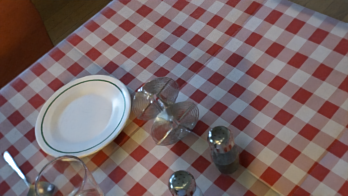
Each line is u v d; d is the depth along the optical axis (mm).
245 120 691
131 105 742
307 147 637
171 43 836
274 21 792
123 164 694
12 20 1247
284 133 660
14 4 1237
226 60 775
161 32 860
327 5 1824
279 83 717
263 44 772
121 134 732
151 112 717
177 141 694
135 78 803
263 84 724
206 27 835
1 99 830
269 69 738
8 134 785
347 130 637
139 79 799
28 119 796
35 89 832
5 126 795
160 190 651
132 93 782
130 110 735
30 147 760
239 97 721
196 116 680
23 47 1288
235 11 835
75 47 876
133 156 699
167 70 796
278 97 701
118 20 901
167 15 882
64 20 2186
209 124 702
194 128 704
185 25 854
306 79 706
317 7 1830
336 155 619
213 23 835
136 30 877
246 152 655
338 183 594
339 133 638
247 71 749
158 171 671
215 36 815
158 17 885
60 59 864
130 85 795
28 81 845
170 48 829
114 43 867
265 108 695
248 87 728
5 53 1261
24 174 728
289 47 751
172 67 798
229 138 579
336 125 647
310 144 639
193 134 698
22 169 735
